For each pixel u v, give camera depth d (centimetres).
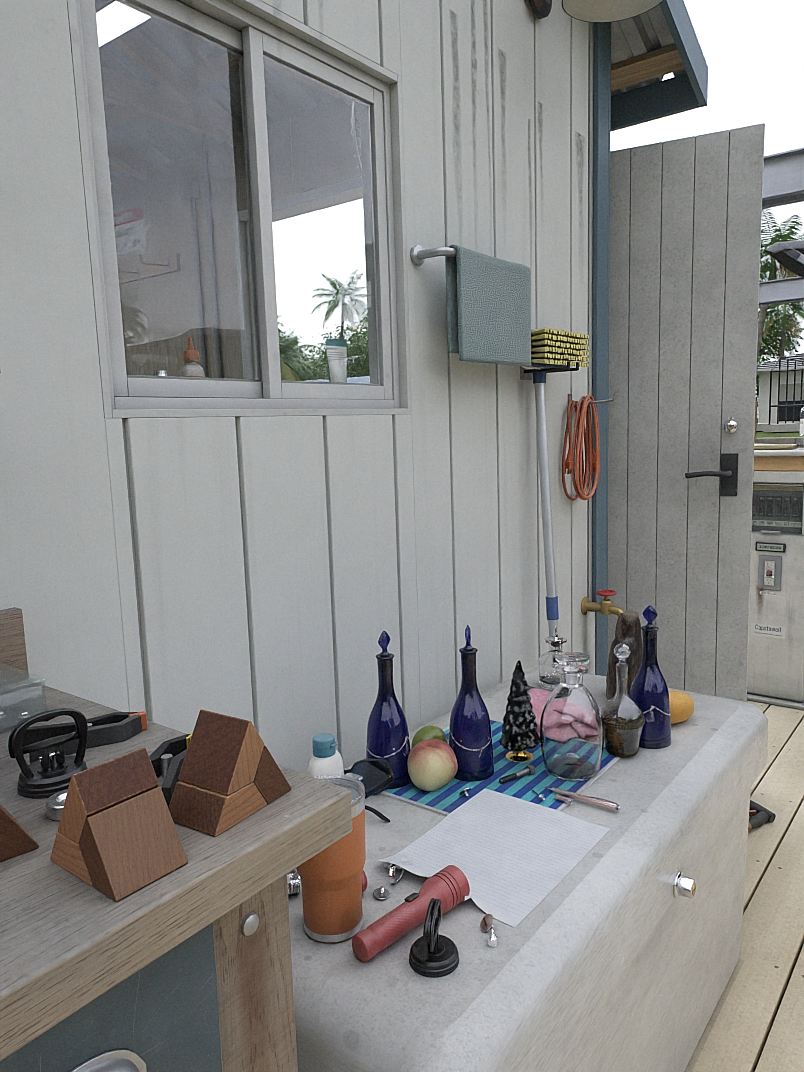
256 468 129.2
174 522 117.0
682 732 148.9
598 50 217.0
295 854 59.8
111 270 111.6
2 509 96.9
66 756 69.6
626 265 243.2
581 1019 91.8
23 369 98.0
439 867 106.1
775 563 312.6
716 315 234.2
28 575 100.0
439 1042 76.7
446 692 178.3
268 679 134.1
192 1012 57.1
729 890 155.6
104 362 106.6
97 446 106.4
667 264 238.1
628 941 102.9
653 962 120.2
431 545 170.2
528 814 118.9
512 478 196.5
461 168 170.9
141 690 114.2
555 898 98.6
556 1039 86.6
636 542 253.5
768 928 180.8
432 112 161.4
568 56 206.6
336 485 144.9
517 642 203.6
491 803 122.7
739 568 241.1
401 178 154.7
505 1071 77.4
